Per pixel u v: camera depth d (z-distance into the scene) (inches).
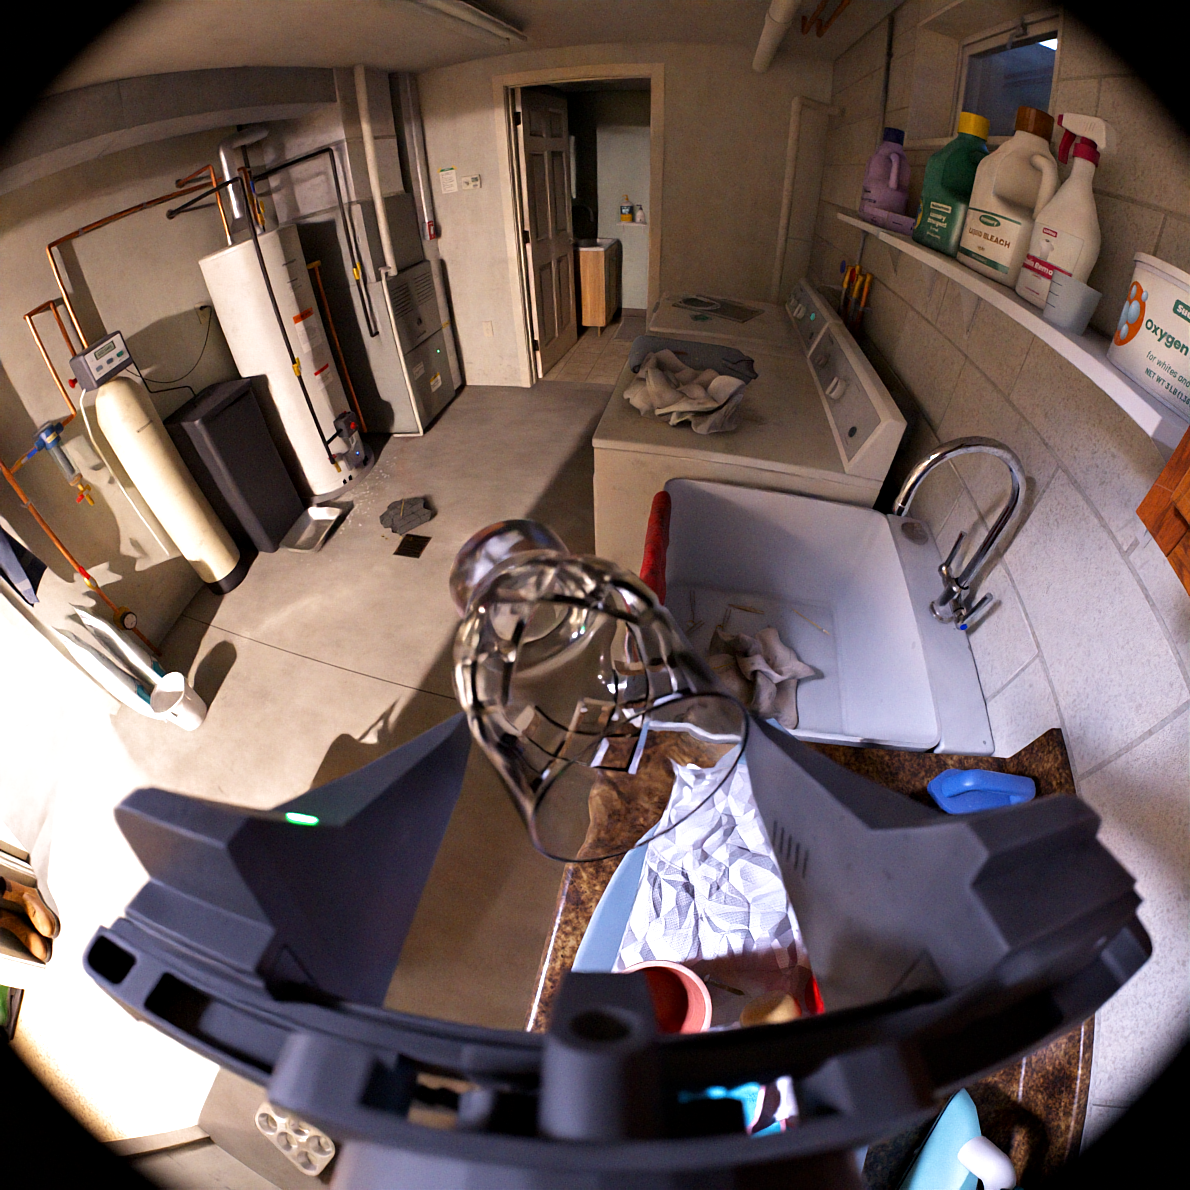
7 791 42.83
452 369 122.70
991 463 26.64
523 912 45.32
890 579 34.00
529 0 35.11
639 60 59.33
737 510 40.38
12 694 57.44
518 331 114.37
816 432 41.97
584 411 116.19
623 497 45.12
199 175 48.98
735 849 15.12
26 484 38.08
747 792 16.52
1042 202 12.59
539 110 80.81
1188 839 7.30
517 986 39.59
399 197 78.12
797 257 85.75
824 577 43.23
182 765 53.99
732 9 36.26
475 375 127.59
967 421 29.87
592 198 136.47
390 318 87.75
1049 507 20.23
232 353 69.63
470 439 108.90
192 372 66.41
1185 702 9.41
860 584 39.82
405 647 69.64
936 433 35.35
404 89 63.67
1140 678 12.24
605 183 131.40
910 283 38.65
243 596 77.17
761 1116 8.57
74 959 28.93
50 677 61.87
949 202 19.99
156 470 56.34
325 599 76.34
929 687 25.61
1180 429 6.68
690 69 59.15
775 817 3.80
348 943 2.42
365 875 2.74
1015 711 21.31
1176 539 5.01
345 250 76.12
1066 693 17.22
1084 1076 5.78
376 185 68.60
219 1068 26.58
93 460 50.02
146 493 57.33
